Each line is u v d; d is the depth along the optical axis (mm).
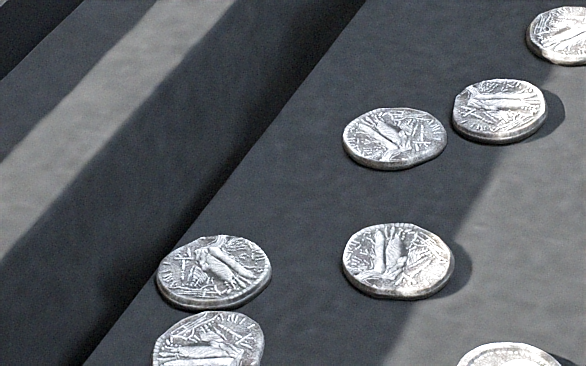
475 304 346
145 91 348
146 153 348
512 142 393
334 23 435
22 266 310
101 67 357
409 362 333
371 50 433
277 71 405
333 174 388
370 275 352
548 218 368
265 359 337
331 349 338
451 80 418
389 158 387
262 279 354
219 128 380
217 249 363
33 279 315
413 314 345
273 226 374
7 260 305
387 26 442
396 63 427
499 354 328
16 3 361
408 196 379
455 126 397
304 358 336
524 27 436
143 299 356
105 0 382
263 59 396
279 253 365
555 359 330
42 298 319
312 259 363
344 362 334
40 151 332
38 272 316
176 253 364
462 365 326
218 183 386
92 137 335
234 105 386
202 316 346
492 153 390
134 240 351
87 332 339
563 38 424
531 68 419
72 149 332
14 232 310
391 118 401
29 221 313
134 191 347
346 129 398
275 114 410
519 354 327
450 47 431
